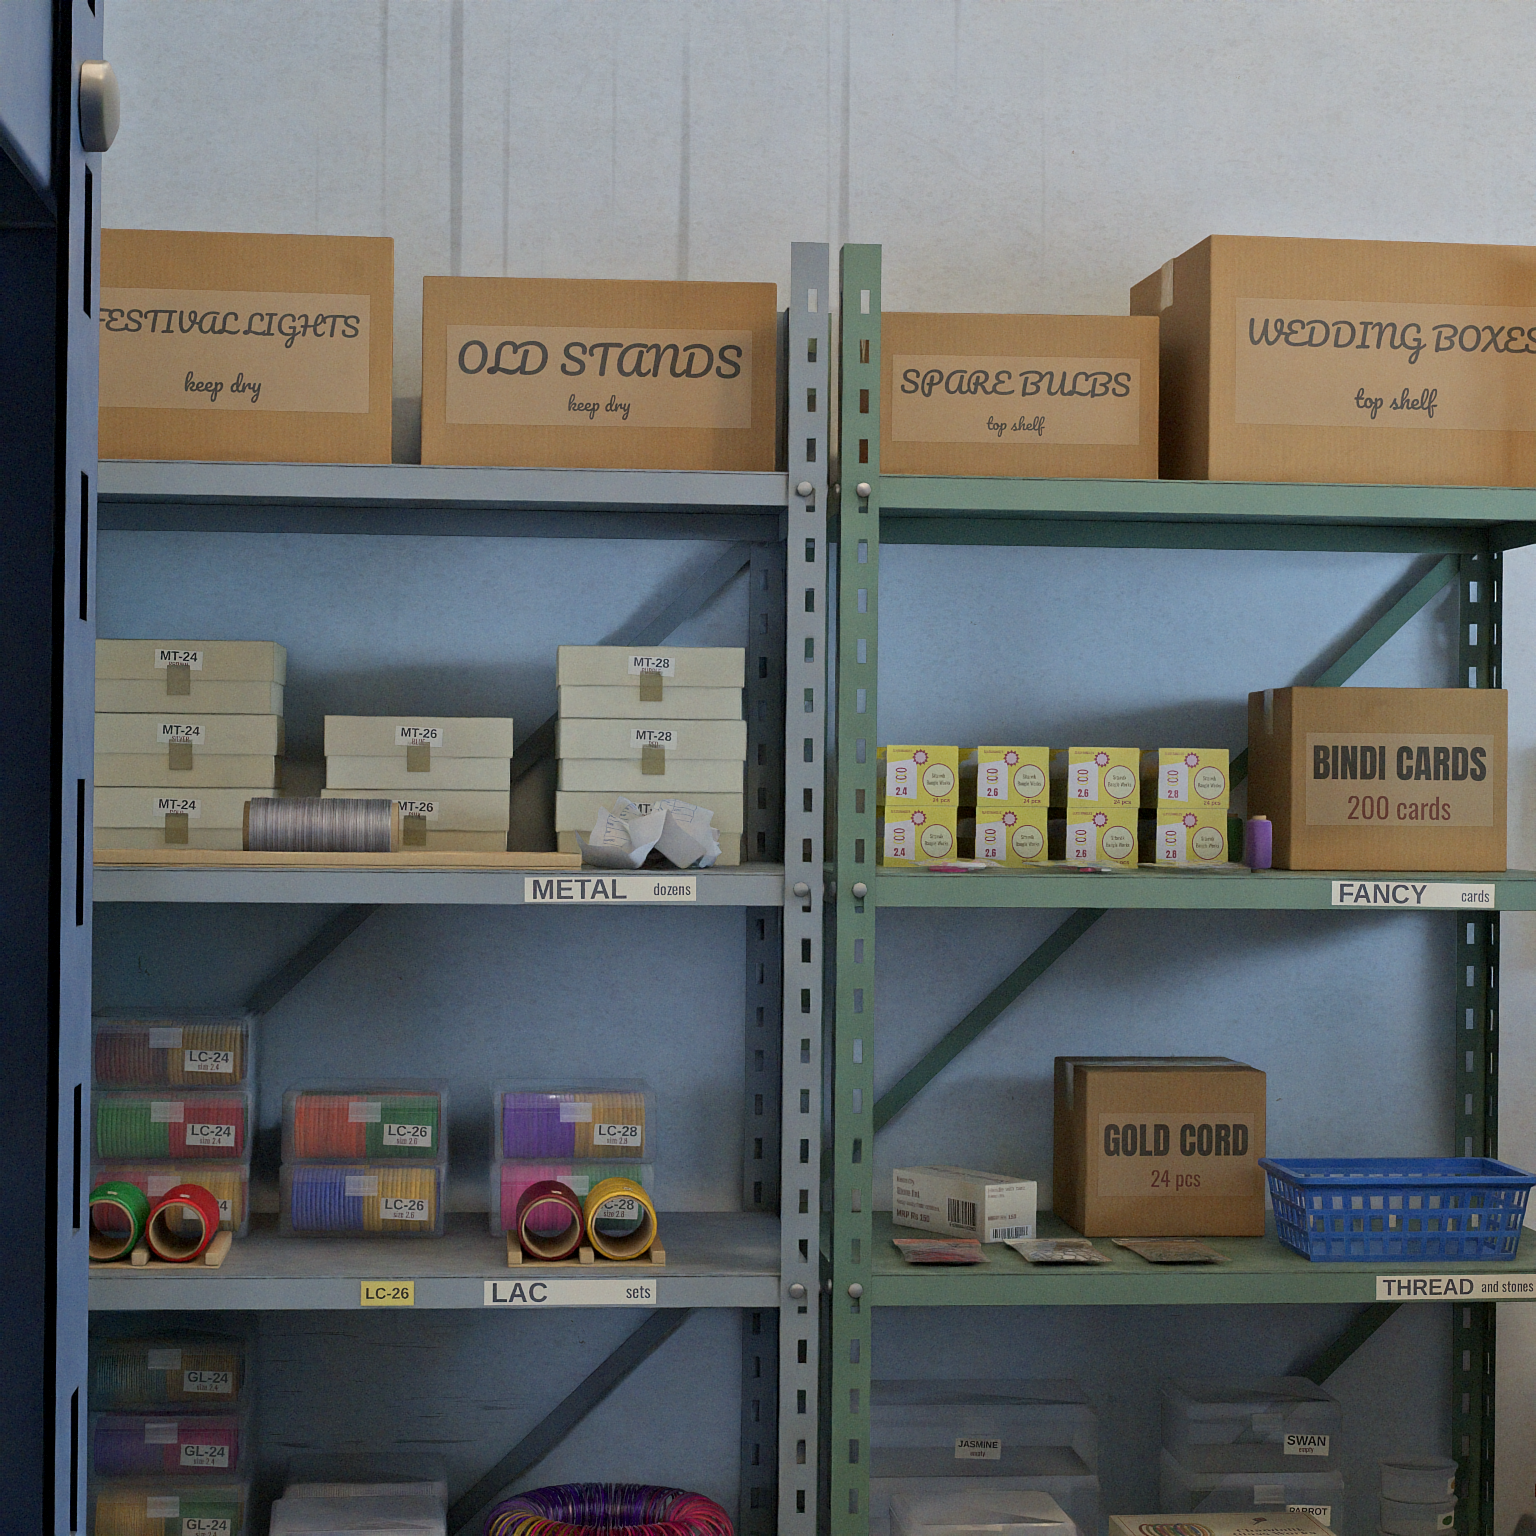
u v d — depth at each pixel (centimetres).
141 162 343.1
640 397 308.0
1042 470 315.0
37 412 50.8
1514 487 309.8
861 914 303.0
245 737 320.7
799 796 302.5
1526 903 309.7
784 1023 302.2
